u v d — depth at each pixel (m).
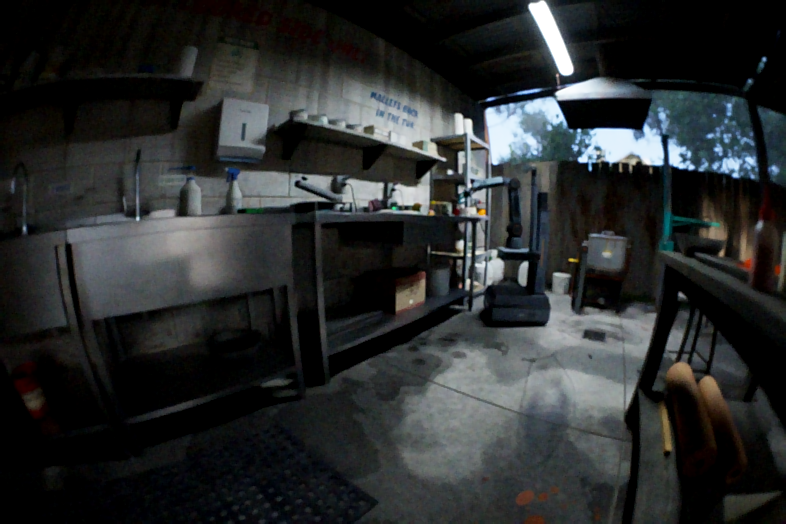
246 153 1.352
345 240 2.131
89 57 0.507
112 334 0.925
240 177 1.443
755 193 1.437
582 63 2.320
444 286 2.424
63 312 0.427
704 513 0.193
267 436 0.936
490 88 3.175
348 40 1.813
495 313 2.202
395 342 1.953
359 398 1.284
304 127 1.470
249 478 0.705
